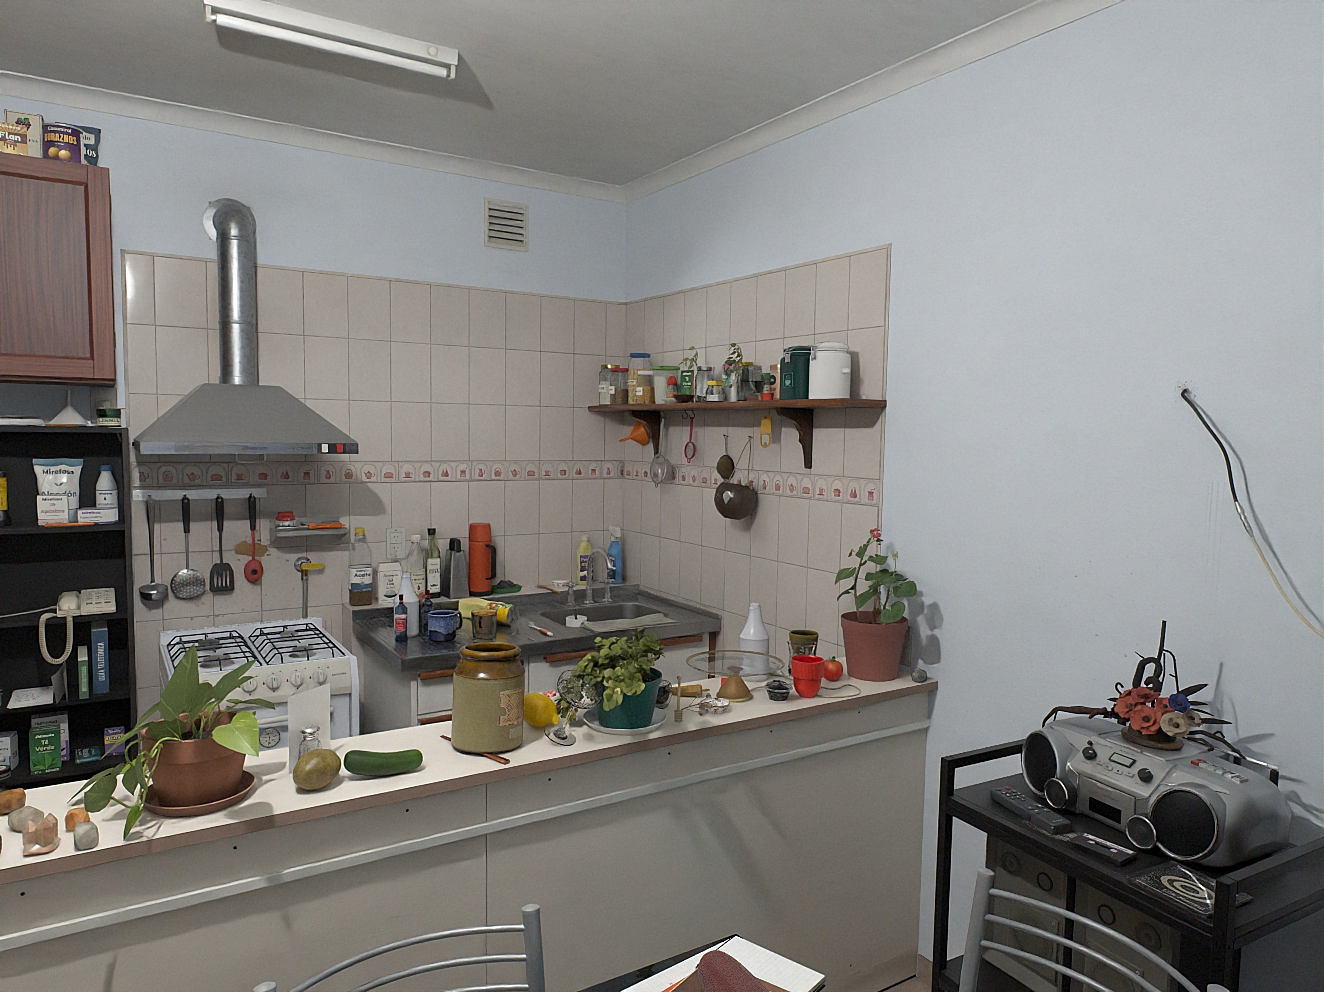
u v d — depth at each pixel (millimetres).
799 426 2863
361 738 1956
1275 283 1755
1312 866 1600
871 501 2686
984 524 2347
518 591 3608
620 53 2450
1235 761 1745
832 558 2836
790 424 2989
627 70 2565
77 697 2744
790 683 2413
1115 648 2053
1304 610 1728
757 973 1315
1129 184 1995
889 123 2586
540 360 3701
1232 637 1840
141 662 2995
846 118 2731
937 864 1910
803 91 2700
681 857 2090
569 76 2616
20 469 2773
